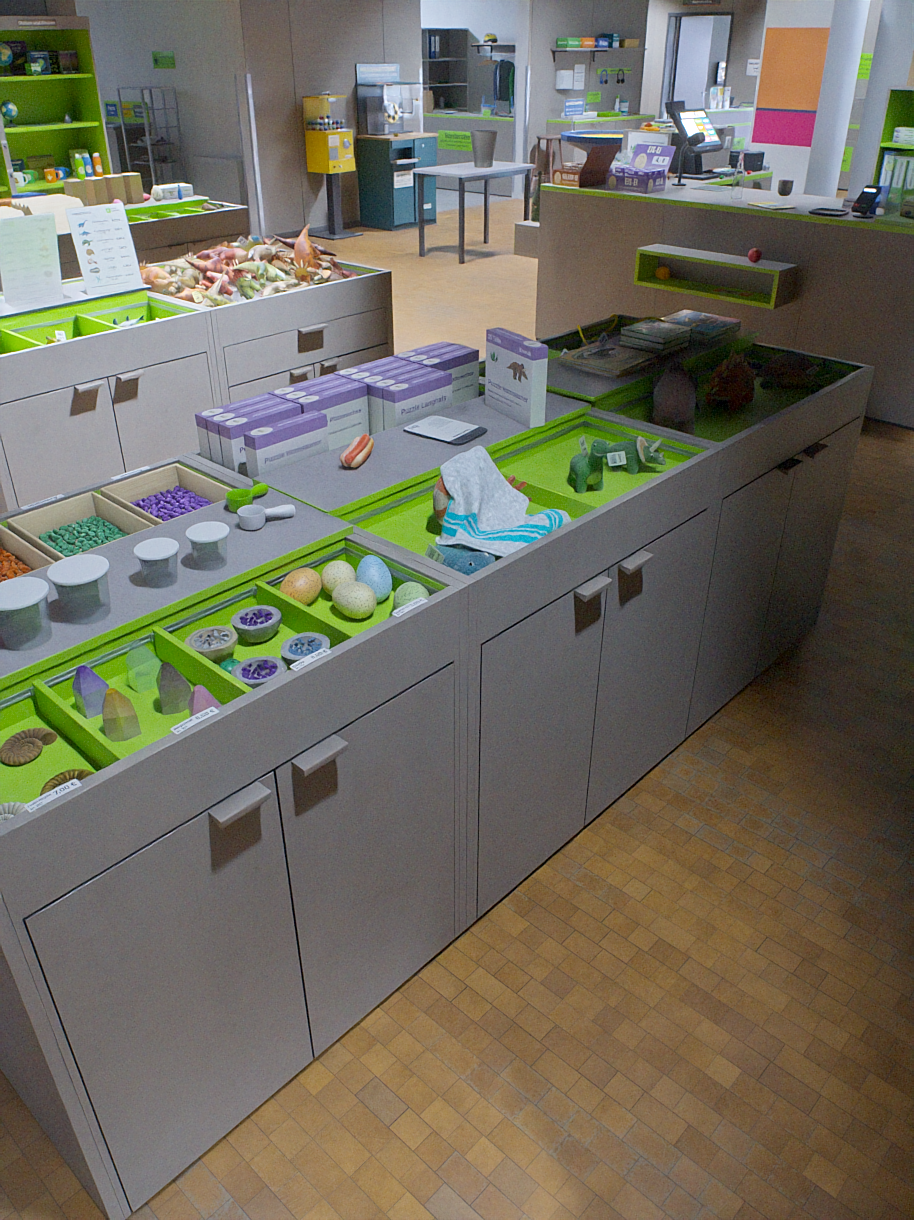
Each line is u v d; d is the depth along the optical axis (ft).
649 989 6.488
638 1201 5.277
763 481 7.914
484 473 6.184
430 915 6.404
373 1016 6.323
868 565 11.702
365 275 12.465
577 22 37.669
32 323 10.700
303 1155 5.517
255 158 29.499
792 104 22.114
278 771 4.744
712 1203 5.261
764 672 9.737
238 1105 5.542
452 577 5.439
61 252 15.687
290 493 6.310
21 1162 5.469
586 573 6.291
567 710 6.792
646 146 18.268
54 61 24.123
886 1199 5.258
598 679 6.986
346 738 5.049
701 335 9.178
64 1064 4.374
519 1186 5.357
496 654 5.835
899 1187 5.313
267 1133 5.631
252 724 4.489
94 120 24.520
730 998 6.418
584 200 18.345
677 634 7.735
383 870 5.776
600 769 7.576
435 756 5.744
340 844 5.353
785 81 22.019
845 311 15.727
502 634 5.804
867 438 15.437
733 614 8.486
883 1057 6.018
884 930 6.893
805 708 9.209
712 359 9.092
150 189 34.551
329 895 5.453
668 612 7.454
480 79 47.058
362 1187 5.357
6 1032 4.908
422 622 5.174
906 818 7.891
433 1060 6.043
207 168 31.859
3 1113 5.728
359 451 6.698
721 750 8.675
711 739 8.813
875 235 14.936
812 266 15.817
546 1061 6.031
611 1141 5.577
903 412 15.705
